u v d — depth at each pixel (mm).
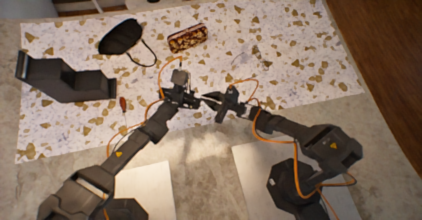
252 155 980
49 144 994
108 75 1112
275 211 907
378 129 1047
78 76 976
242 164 966
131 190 923
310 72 1140
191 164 975
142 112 1051
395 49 2125
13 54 1137
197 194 935
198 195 934
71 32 1190
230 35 1208
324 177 638
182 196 932
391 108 1929
